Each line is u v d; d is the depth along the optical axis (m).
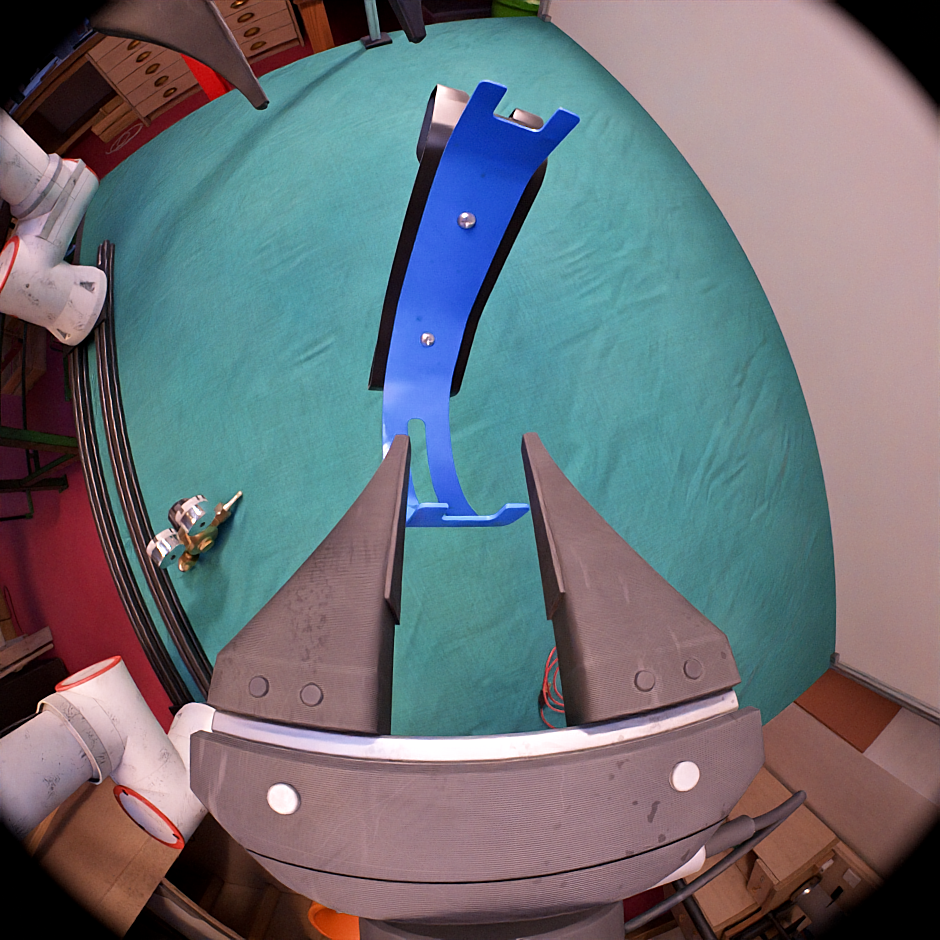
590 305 0.477
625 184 0.481
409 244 0.142
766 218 0.404
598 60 0.479
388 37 0.452
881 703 0.532
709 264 0.487
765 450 0.489
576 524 0.095
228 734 0.055
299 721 0.056
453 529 0.469
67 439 0.801
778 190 0.349
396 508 0.100
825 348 0.410
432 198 0.124
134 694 0.288
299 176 0.459
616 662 0.066
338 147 0.462
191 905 0.393
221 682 0.059
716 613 0.486
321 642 0.069
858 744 0.483
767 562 0.490
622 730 0.060
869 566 0.406
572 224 0.477
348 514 0.097
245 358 0.458
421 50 0.467
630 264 0.480
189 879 0.957
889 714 0.475
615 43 0.404
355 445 0.464
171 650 0.450
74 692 0.213
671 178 0.485
